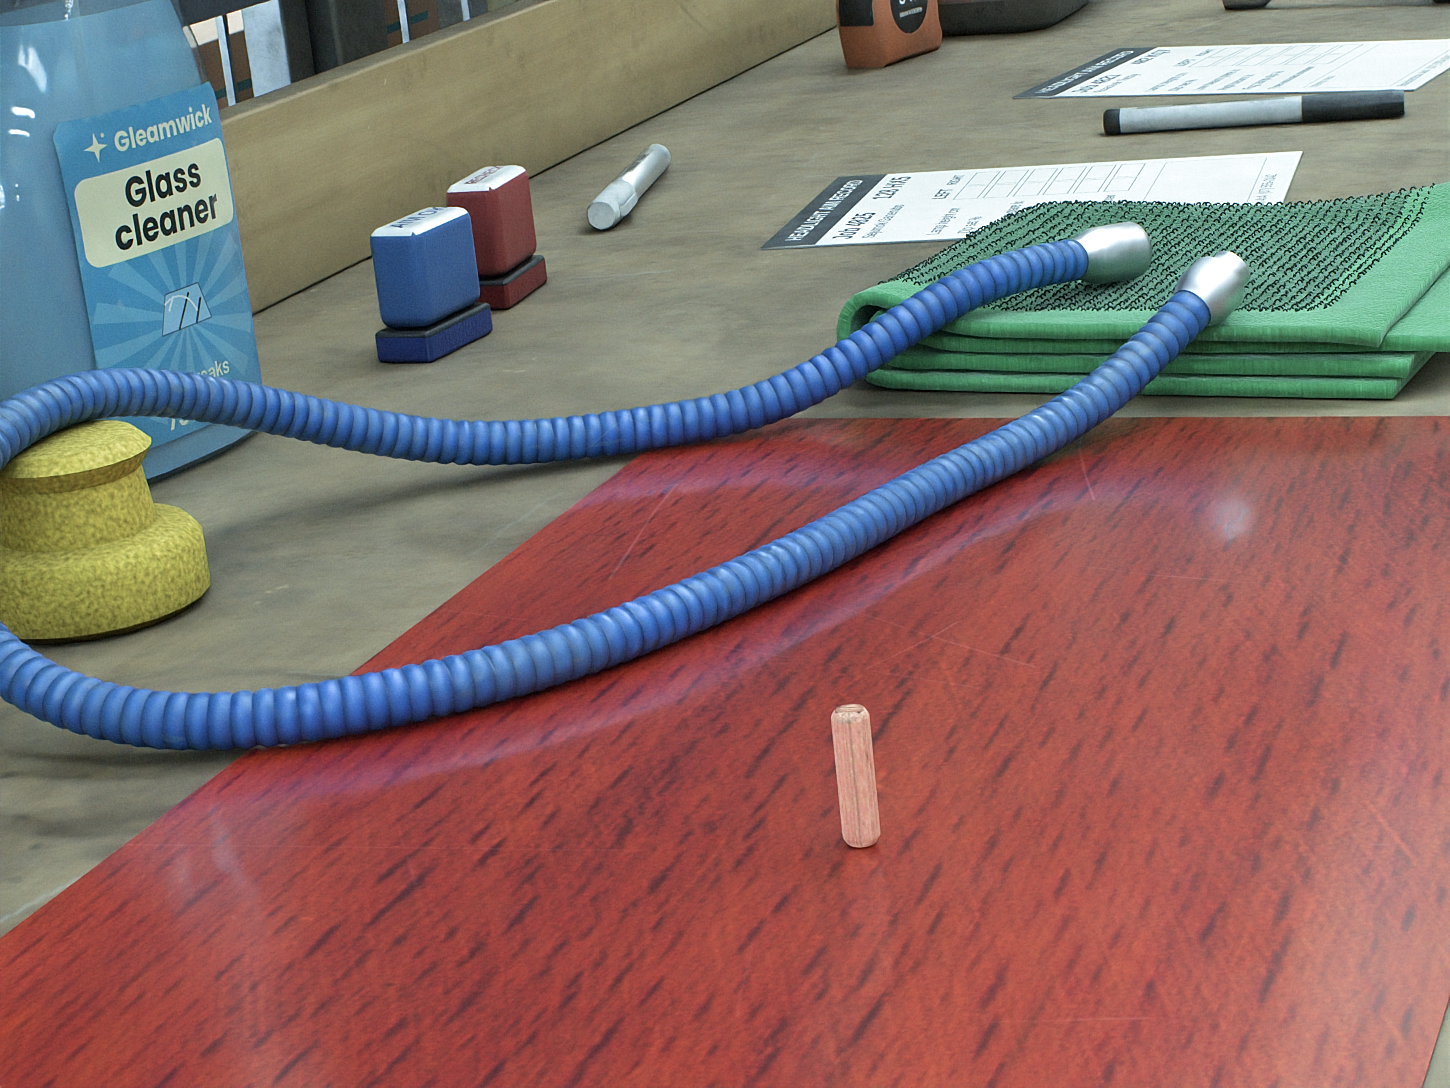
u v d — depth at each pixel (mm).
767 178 1385
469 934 602
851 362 946
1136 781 642
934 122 1486
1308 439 878
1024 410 945
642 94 1577
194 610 833
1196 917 574
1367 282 971
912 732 684
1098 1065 521
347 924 613
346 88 1277
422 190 1344
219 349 986
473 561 850
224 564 873
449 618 800
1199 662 708
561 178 1443
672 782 669
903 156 1403
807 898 601
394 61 1318
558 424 932
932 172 1350
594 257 1250
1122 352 905
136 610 816
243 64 2905
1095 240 993
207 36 2879
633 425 934
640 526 864
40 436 822
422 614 808
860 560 811
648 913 602
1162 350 908
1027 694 699
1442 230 1029
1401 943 554
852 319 985
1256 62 1554
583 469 932
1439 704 666
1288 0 1770
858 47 1685
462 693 720
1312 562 770
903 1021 545
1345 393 917
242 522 915
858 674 725
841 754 616
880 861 615
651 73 1588
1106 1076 516
